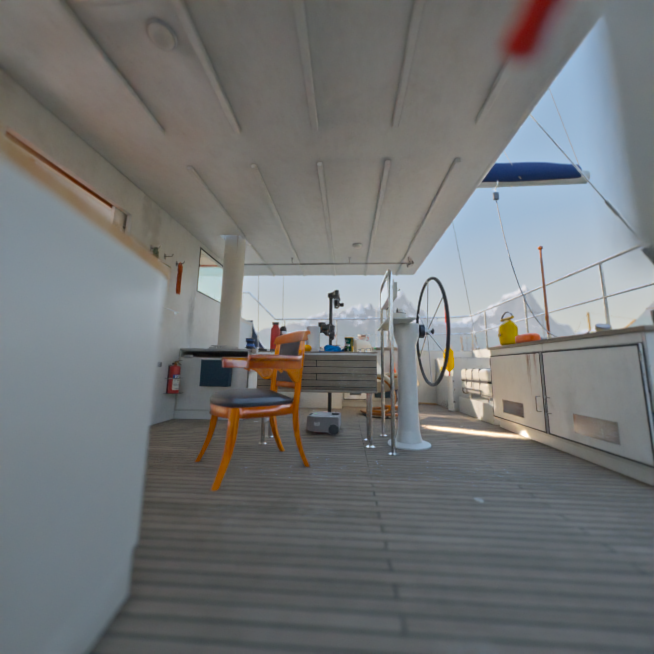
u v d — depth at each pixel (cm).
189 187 275.0
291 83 172.9
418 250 413.7
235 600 75.4
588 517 120.8
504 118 195.0
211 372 327.8
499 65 161.1
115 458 68.8
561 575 86.3
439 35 147.0
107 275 63.5
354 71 165.4
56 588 52.1
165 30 144.1
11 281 41.9
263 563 89.7
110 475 67.0
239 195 286.8
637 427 157.1
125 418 72.4
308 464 177.4
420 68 163.3
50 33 148.5
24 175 43.3
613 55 14.4
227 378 326.0
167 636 65.1
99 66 164.6
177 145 222.8
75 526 56.4
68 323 52.9
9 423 42.3
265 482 152.8
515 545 100.8
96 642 63.5
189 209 313.7
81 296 55.9
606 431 175.3
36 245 45.7
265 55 157.6
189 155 233.2
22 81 174.0
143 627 67.3
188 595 76.8
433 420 345.2
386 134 209.6
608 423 174.4
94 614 63.0
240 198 291.9
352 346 237.4
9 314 41.7
